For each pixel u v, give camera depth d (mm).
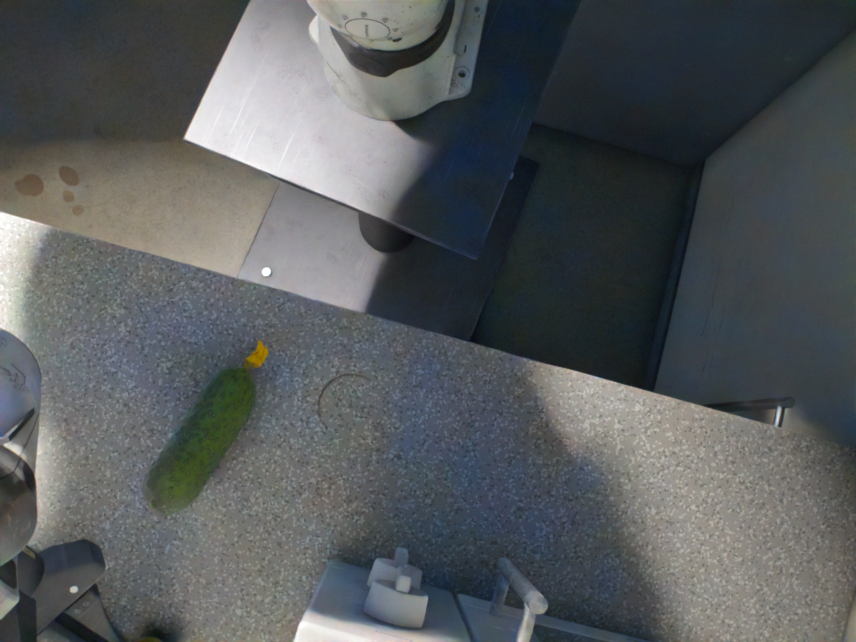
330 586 619
